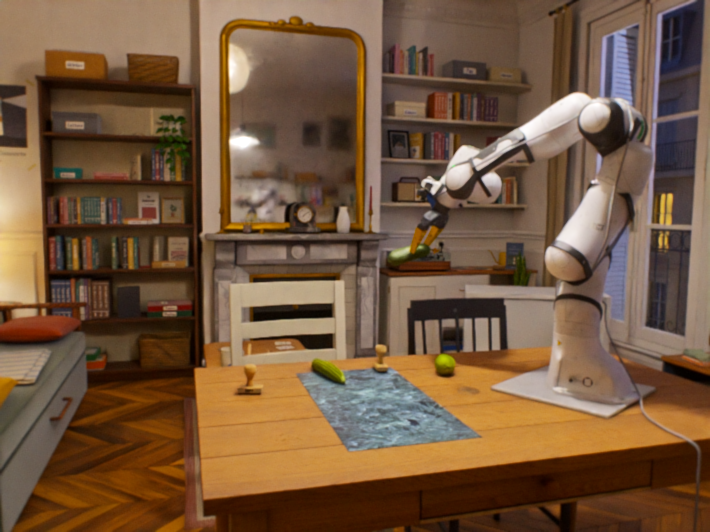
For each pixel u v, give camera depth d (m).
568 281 1.489
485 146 5.036
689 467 1.255
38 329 3.254
